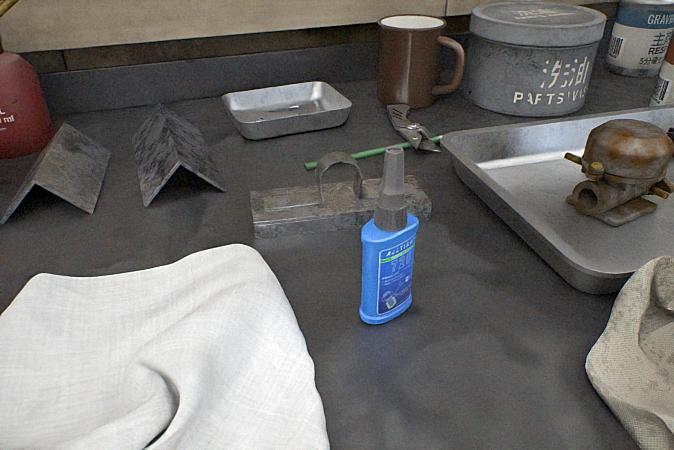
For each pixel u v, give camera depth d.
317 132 0.577
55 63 0.614
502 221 0.422
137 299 0.344
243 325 0.283
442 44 0.594
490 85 0.613
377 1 0.653
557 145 0.511
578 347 0.307
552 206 0.435
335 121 0.577
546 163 0.502
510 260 0.378
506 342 0.311
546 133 0.504
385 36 0.601
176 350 0.252
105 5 0.562
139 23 0.581
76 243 0.402
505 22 0.573
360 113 0.624
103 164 0.505
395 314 0.326
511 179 0.475
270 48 0.684
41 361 0.292
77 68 0.624
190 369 0.246
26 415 0.267
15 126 0.515
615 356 0.288
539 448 0.253
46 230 0.417
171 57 0.651
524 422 0.265
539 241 0.367
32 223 0.426
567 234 0.400
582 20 0.583
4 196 0.464
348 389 0.283
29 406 0.271
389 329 0.321
